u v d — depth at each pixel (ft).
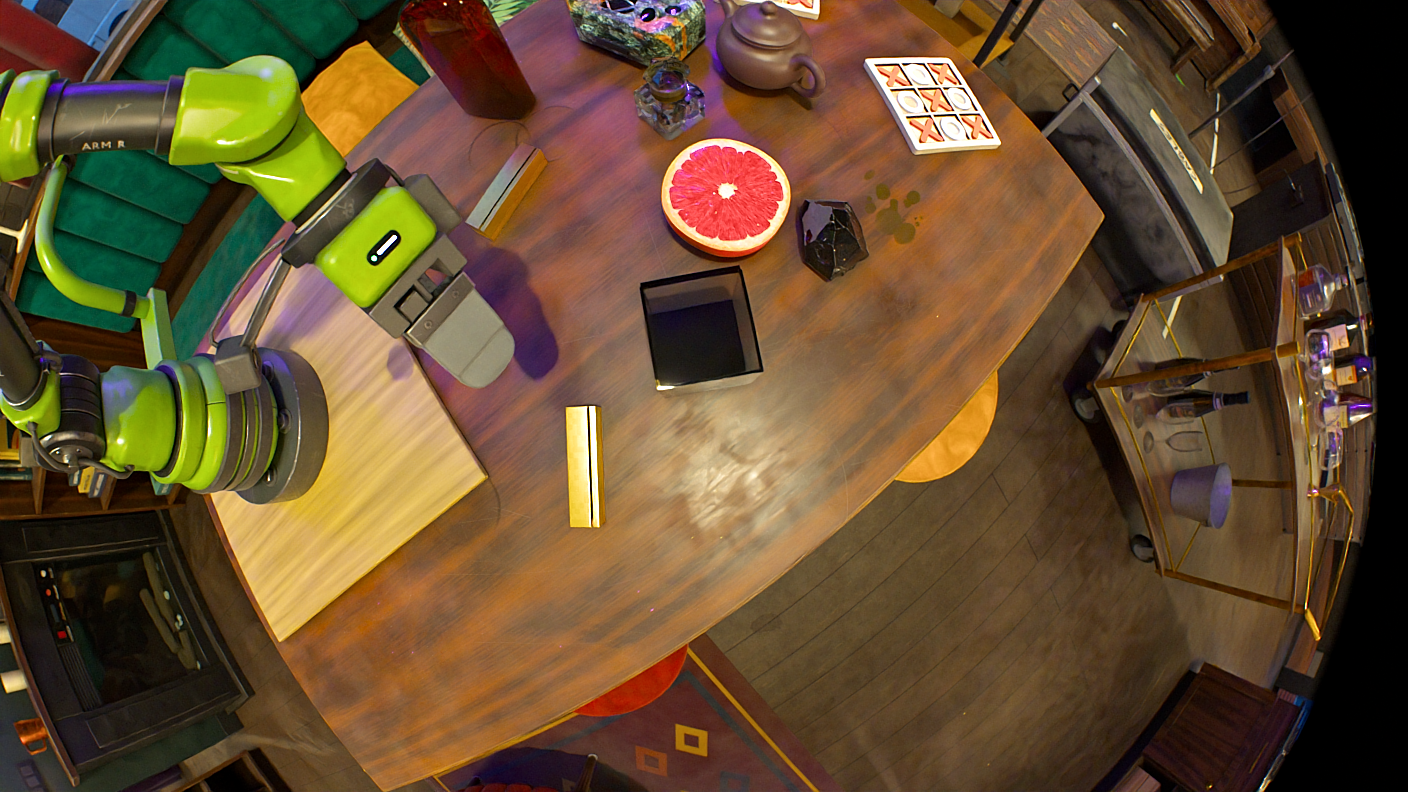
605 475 1.322
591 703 2.236
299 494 1.436
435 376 1.440
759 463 1.251
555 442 1.354
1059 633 2.858
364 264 0.592
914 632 3.222
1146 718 2.189
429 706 1.365
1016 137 1.143
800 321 1.259
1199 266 1.675
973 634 3.094
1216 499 1.646
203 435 1.002
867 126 1.256
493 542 1.365
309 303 1.527
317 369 1.493
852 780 3.146
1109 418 2.462
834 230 1.112
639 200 1.367
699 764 3.425
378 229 0.587
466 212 1.470
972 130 1.166
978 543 3.180
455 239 1.468
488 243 1.444
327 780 4.125
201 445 0.999
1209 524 1.567
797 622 3.430
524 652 1.322
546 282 1.397
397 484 1.396
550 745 3.674
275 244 0.613
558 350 1.374
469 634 1.358
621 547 1.298
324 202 0.588
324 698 1.451
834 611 3.382
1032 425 3.150
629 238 1.363
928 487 3.322
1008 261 1.141
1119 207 2.407
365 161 1.587
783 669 3.409
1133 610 2.601
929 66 1.192
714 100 1.352
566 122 1.436
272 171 0.521
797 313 1.262
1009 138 1.149
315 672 1.464
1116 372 2.455
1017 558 3.076
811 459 1.226
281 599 1.469
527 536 1.348
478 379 0.807
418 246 0.640
